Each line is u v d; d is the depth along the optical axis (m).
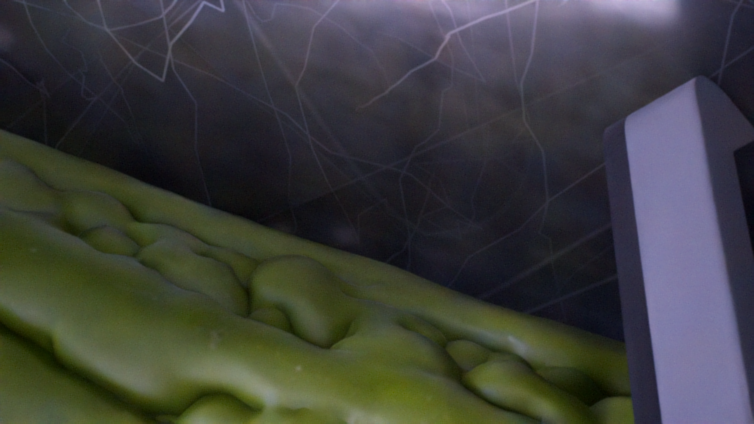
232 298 0.130
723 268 0.104
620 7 0.127
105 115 0.148
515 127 0.136
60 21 0.144
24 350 0.128
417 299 0.131
